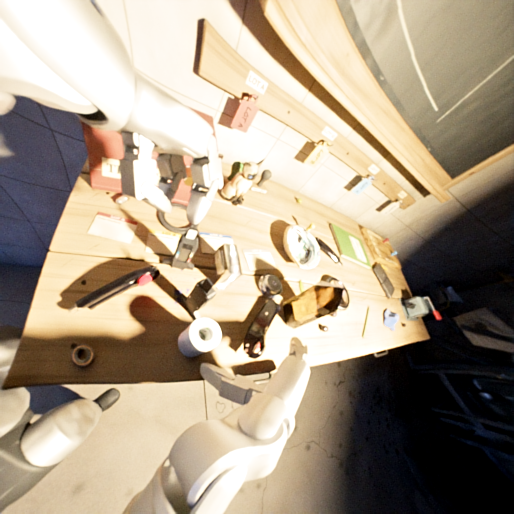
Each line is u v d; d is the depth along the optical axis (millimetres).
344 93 364
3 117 425
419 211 856
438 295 1976
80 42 90
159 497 115
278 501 994
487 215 954
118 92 106
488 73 450
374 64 385
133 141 146
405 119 477
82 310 273
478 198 826
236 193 490
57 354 236
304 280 518
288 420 179
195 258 399
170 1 317
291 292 478
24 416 292
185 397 1051
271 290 428
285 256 523
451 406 2339
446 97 460
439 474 1677
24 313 854
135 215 378
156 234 379
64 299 266
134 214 378
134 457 822
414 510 1388
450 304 2016
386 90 421
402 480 1454
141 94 119
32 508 663
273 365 377
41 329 238
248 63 361
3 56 82
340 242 679
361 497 1229
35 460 280
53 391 791
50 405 767
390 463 1471
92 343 263
